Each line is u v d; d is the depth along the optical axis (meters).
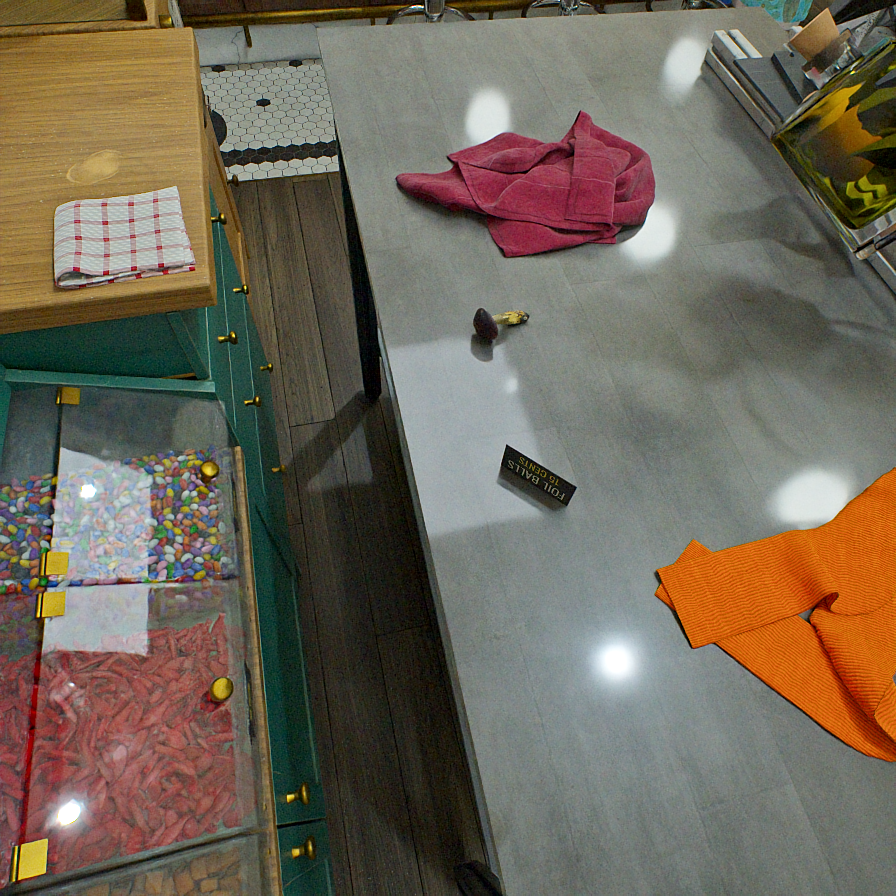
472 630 0.467
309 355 1.752
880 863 0.403
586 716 0.440
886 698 0.445
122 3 0.990
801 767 0.430
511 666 0.455
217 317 0.930
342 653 1.329
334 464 1.571
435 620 1.378
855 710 0.449
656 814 0.410
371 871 1.130
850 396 0.608
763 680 0.458
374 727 1.257
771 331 0.648
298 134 2.297
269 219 2.042
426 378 0.590
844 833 0.410
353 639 1.346
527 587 0.487
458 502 0.523
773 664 0.463
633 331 0.637
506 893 0.385
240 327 1.174
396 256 0.676
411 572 1.433
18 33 0.931
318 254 1.968
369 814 1.177
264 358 1.517
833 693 0.455
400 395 0.578
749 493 0.544
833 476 0.558
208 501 0.824
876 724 0.430
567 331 0.632
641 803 0.413
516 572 0.493
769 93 0.810
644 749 0.431
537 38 0.945
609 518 0.523
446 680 1.312
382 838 1.158
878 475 0.561
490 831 0.413
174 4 1.290
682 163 0.796
